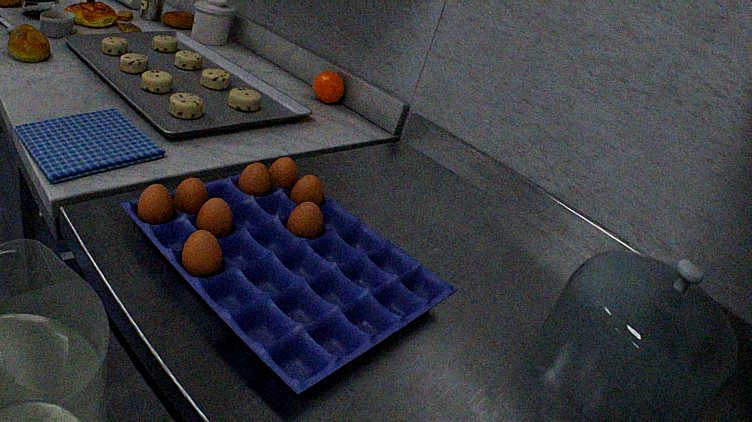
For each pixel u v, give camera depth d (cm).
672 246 76.4
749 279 68.3
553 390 53.7
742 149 66.2
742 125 65.6
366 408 45.0
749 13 61.0
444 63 98.0
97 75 89.8
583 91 81.8
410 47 102.3
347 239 65.9
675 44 70.0
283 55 122.5
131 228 56.1
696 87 69.3
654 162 76.2
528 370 55.7
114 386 37.9
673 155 73.9
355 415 43.9
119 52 100.9
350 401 45.2
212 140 80.8
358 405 45.1
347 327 50.6
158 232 54.0
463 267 70.7
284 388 44.2
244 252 57.7
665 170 75.2
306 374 46.2
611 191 81.9
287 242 60.8
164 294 49.2
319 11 116.1
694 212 73.1
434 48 98.8
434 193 88.2
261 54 127.8
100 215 56.1
